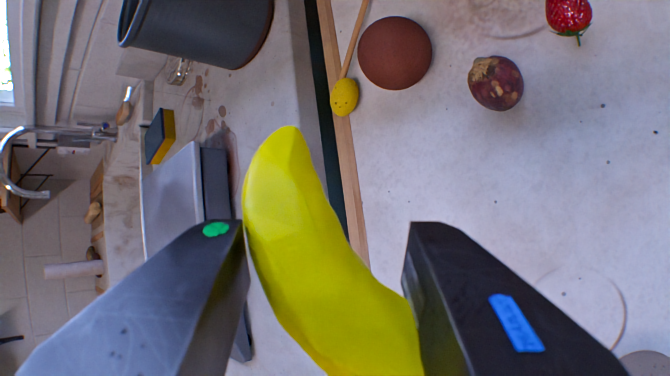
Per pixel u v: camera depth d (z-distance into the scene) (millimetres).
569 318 58
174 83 543
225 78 444
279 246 87
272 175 98
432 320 72
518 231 229
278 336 360
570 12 168
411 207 294
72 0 377
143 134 673
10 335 1045
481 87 210
